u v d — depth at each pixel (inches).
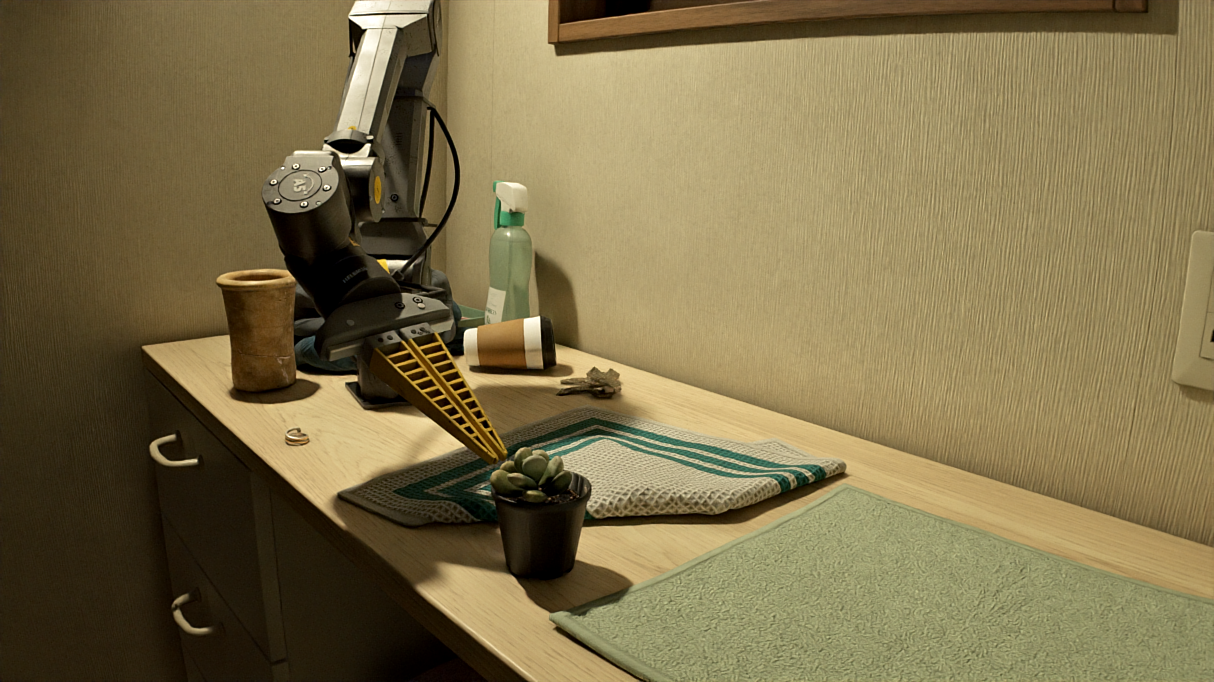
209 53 43.01
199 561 39.51
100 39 39.15
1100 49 24.01
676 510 25.01
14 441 40.05
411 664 36.83
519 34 46.59
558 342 47.33
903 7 28.66
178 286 44.53
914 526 24.40
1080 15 24.30
